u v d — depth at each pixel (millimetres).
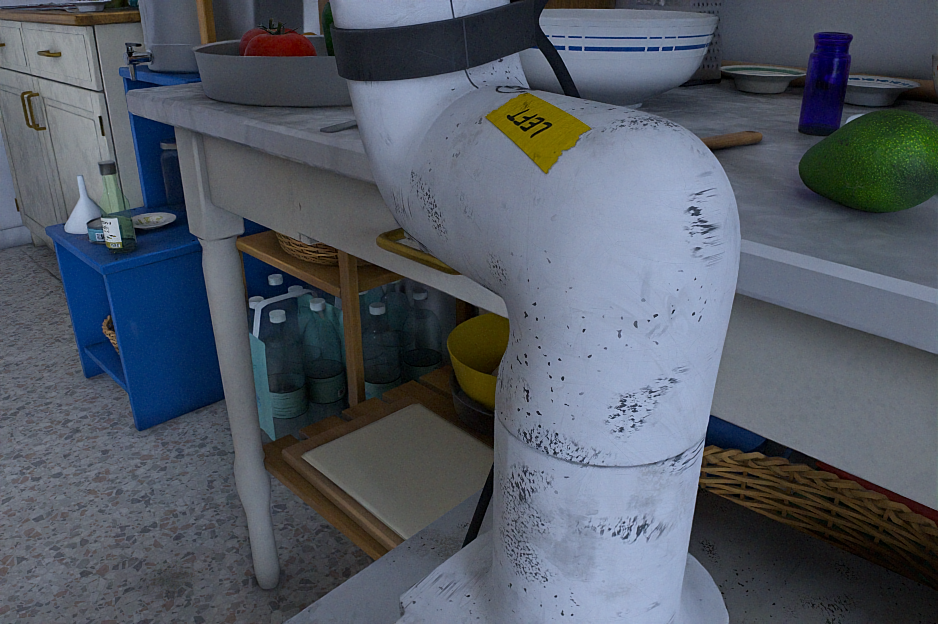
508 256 247
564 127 241
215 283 1015
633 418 244
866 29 898
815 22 939
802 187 492
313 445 1156
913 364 394
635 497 258
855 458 432
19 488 1488
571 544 268
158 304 1624
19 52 2219
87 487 1494
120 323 1577
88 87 1863
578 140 233
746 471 860
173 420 1725
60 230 1723
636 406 242
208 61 816
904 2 859
